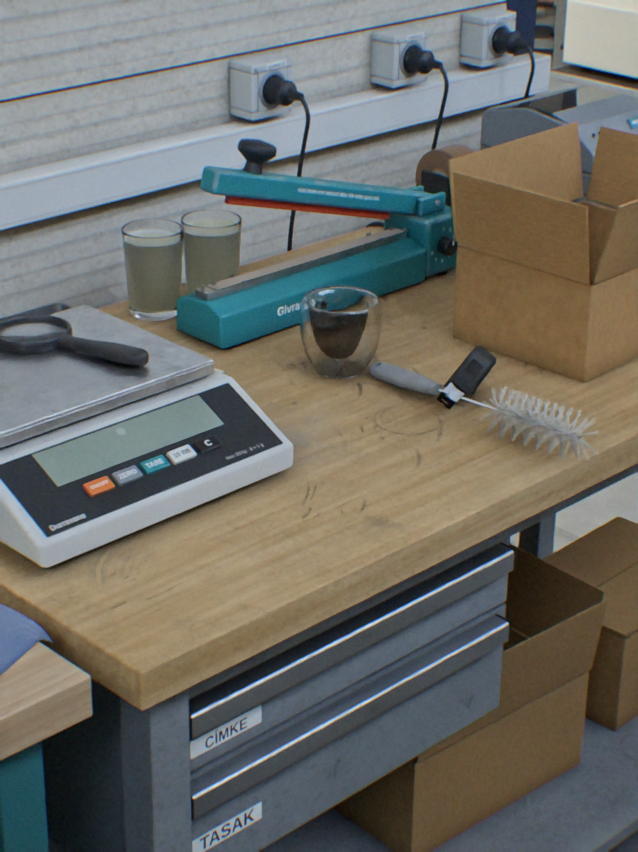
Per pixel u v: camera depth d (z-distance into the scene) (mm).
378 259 2232
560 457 1795
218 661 1502
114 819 1664
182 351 1806
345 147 2564
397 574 1648
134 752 1545
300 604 1558
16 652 1424
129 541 1642
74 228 2252
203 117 2348
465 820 2315
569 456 1824
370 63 2547
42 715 1371
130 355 1756
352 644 1690
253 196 2064
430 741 1884
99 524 1600
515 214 1980
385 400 1951
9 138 2135
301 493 1738
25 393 1702
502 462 1809
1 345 1796
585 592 2388
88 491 1617
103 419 1698
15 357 1785
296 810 1749
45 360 1779
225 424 1745
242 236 2471
